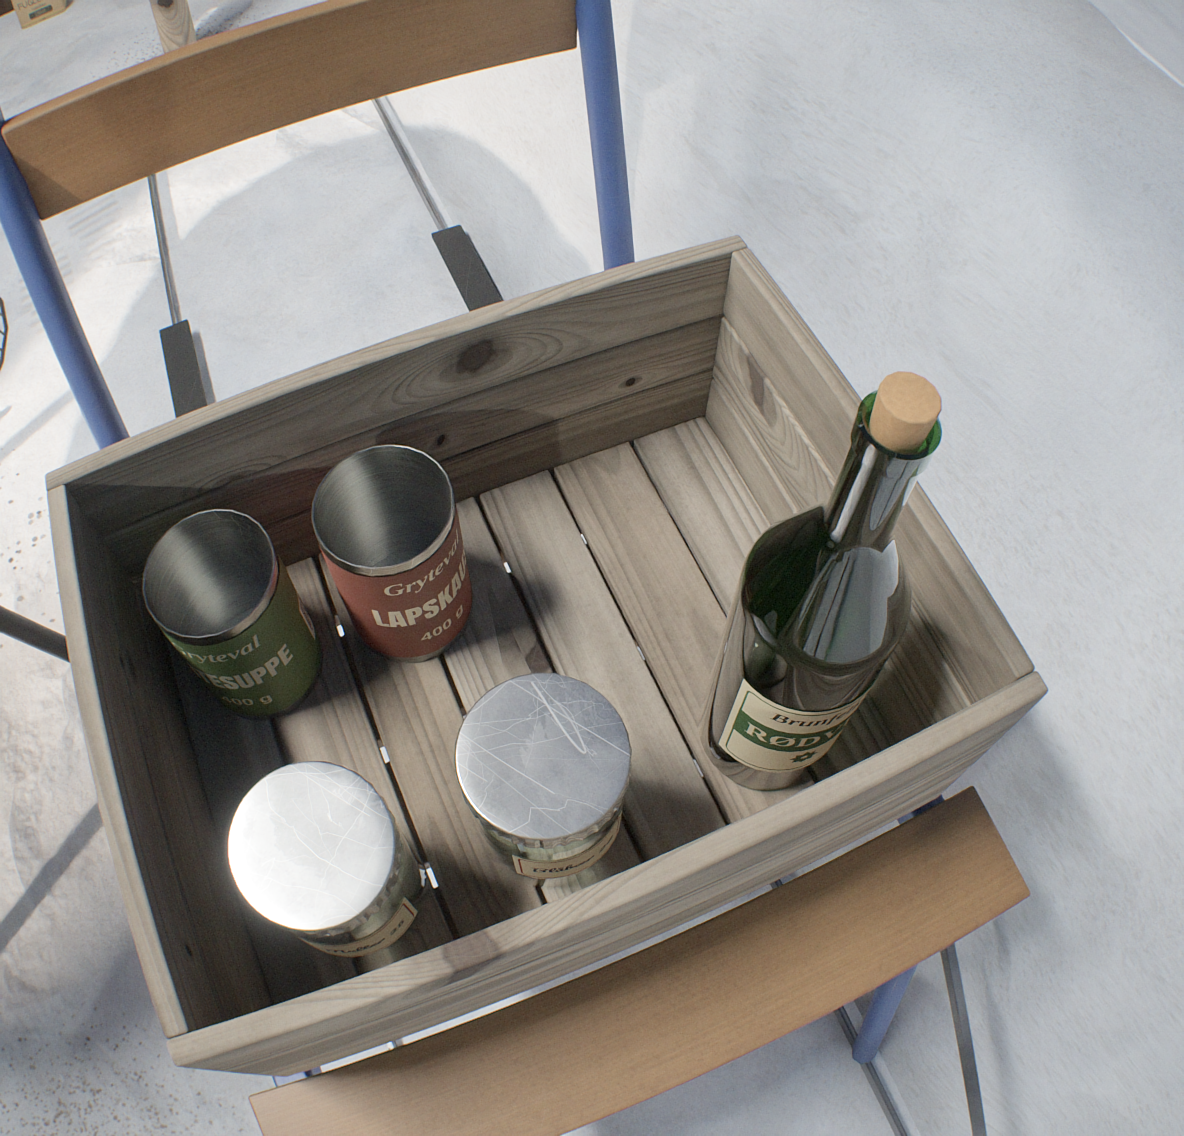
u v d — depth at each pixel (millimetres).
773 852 423
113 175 541
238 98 540
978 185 660
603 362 571
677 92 904
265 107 555
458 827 529
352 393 503
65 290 568
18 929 891
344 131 1490
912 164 709
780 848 421
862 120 736
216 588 548
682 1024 491
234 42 505
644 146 972
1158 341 589
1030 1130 733
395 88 587
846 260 786
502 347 524
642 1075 478
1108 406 611
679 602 595
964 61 691
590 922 374
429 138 1432
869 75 719
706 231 921
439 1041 484
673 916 469
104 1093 816
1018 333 658
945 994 808
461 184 1359
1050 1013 686
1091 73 698
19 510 1138
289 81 547
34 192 519
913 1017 838
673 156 934
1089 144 652
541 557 608
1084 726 643
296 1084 468
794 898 524
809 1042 871
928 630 484
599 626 587
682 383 622
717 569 606
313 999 346
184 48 500
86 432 1195
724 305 568
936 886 526
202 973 388
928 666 491
